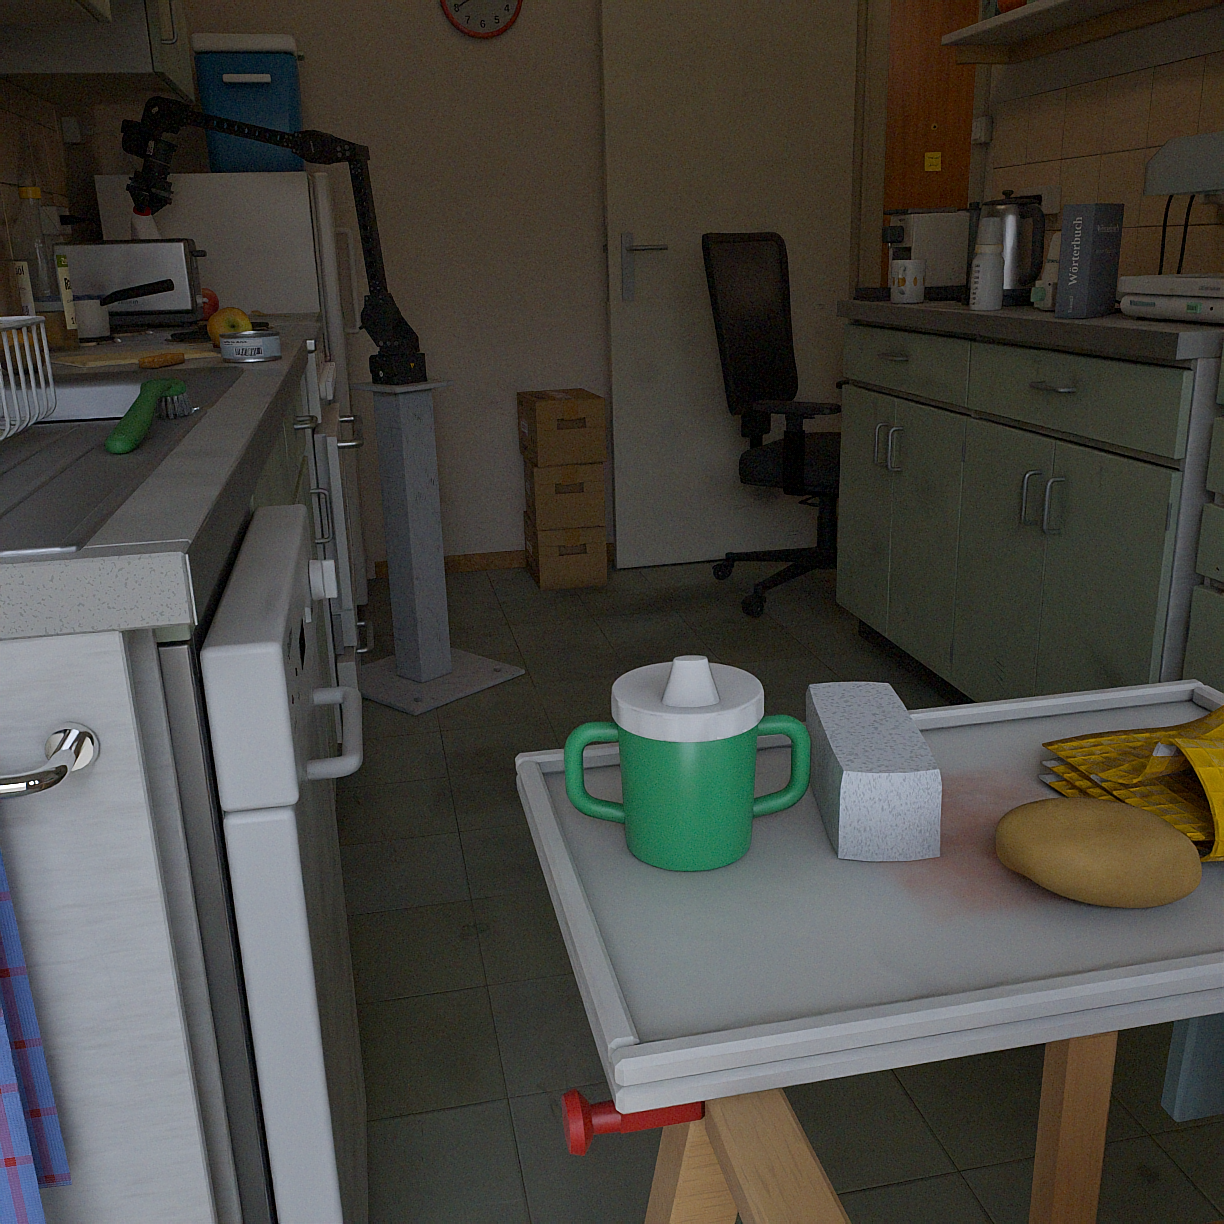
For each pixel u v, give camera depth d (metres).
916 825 0.575
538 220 3.762
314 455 2.272
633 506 3.931
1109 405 1.961
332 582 1.091
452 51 3.572
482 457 3.940
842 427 3.072
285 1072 0.822
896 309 2.662
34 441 1.028
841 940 0.516
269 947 0.792
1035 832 0.531
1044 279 2.310
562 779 0.681
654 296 3.751
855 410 2.981
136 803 0.645
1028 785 0.656
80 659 0.617
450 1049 1.618
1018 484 2.258
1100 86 2.523
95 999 0.672
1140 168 2.419
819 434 3.644
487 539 4.023
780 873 0.572
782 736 0.710
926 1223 1.310
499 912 1.950
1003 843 0.542
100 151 3.456
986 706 0.737
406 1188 1.380
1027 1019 0.458
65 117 3.005
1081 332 1.987
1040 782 0.659
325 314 3.203
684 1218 0.497
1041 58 2.735
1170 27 2.305
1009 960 0.498
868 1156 1.408
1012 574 2.308
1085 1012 0.465
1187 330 1.779
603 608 3.575
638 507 3.936
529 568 3.973
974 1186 1.359
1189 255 2.300
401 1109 1.508
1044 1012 0.457
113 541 0.638
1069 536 2.107
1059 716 0.749
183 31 2.869
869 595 2.996
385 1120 1.489
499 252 3.765
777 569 3.945
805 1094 1.513
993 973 0.490
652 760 0.560
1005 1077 1.533
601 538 3.767
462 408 3.881
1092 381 2.001
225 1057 0.807
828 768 0.599
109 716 0.628
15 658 0.610
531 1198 1.360
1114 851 0.518
